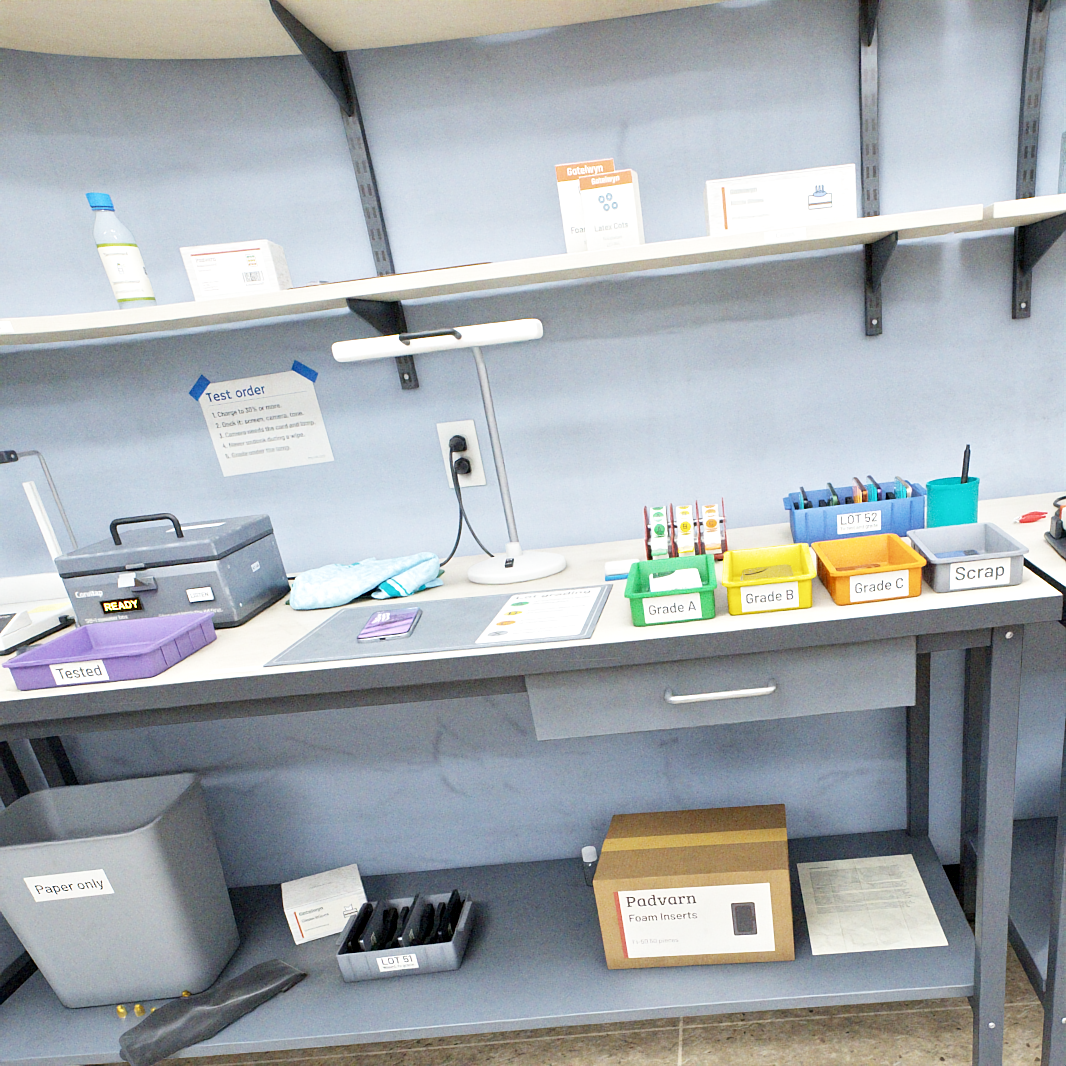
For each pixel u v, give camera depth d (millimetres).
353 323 1727
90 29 1464
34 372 1770
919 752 1989
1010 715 1338
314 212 1650
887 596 1272
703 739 2078
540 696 1312
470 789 2141
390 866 2233
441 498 1861
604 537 1888
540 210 1645
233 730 2085
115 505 1874
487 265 1441
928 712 1949
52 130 1616
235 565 1534
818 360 1744
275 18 1405
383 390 1776
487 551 1776
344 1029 1682
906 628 1233
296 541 1902
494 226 1656
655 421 1793
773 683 1278
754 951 1712
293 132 1600
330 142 1605
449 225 1656
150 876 1689
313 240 1668
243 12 1386
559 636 1283
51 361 1761
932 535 1433
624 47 1543
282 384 1772
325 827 2189
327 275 1692
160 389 1779
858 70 1552
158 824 1680
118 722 1366
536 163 1614
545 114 1583
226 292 1513
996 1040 1596
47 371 1769
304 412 1794
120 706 1296
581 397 1777
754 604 1285
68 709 1299
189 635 1397
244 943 1978
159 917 1729
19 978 2029
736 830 1779
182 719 1362
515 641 1283
